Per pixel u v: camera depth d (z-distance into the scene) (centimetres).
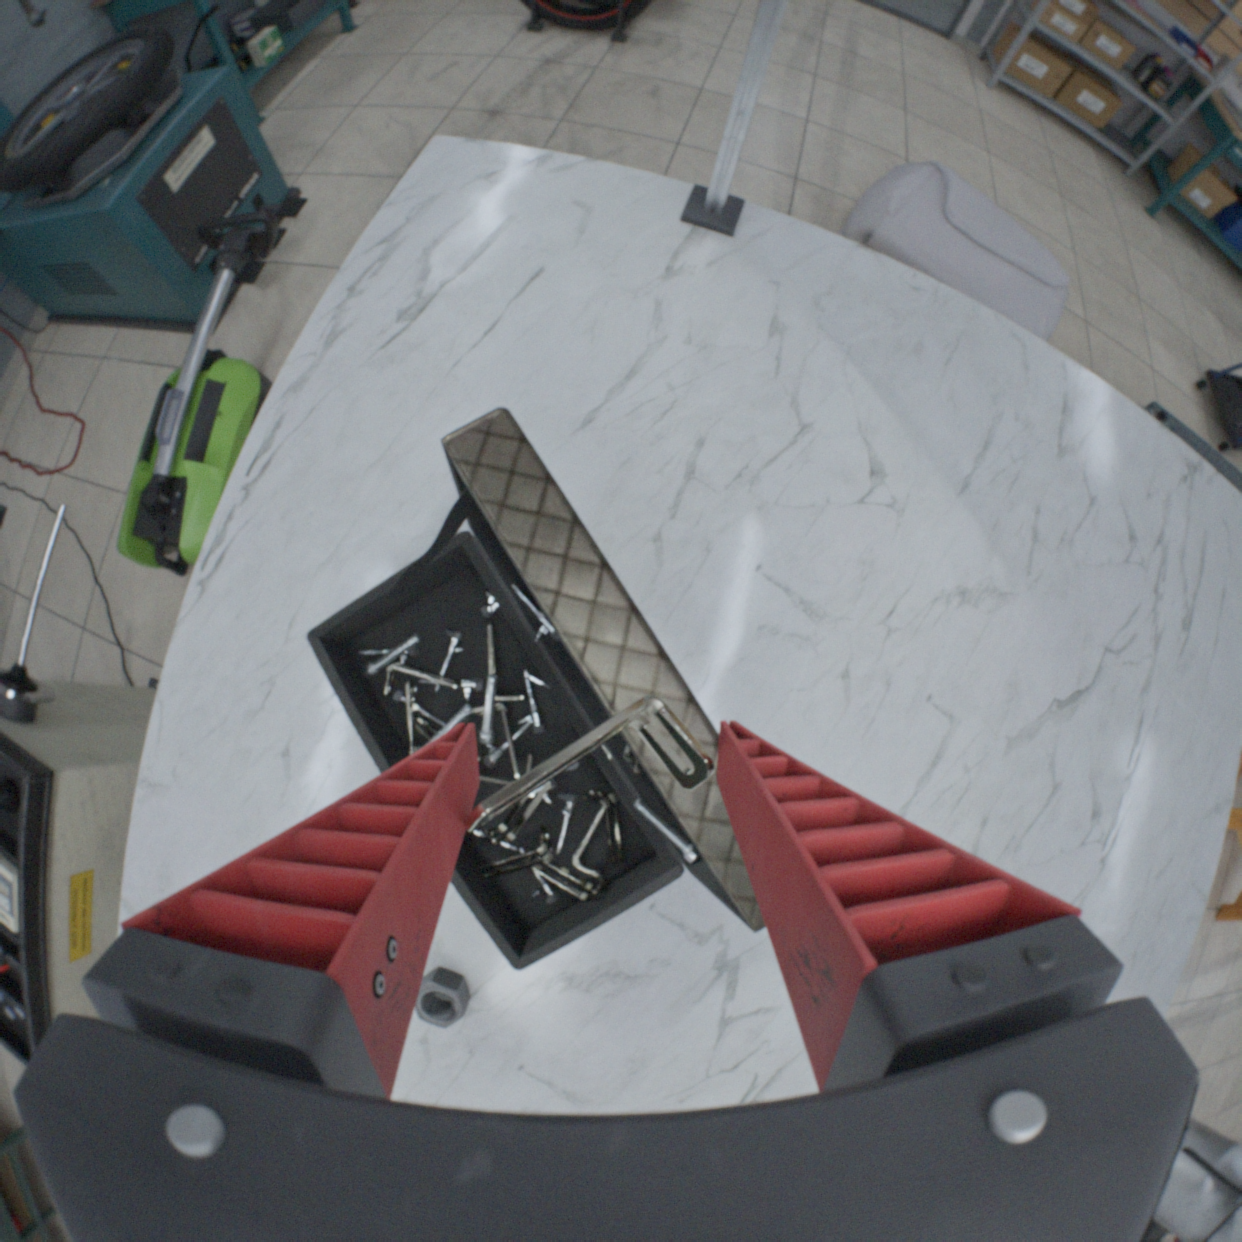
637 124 164.5
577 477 52.6
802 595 52.5
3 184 63.9
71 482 136.3
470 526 42.6
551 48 169.8
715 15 180.5
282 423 51.5
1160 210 192.2
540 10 160.2
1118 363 167.4
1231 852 146.1
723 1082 46.2
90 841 63.5
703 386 54.5
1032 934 6.1
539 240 55.8
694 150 164.0
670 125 165.4
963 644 53.1
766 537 53.0
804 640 52.0
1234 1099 129.7
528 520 29.8
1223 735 54.6
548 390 53.5
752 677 51.3
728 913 48.6
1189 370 173.1
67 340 142.0
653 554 52.1
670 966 47.6
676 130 165.1
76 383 140.4
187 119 91.6
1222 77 93.9
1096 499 56.7
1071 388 58.6
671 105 167.2
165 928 6.5
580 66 168.5
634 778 42.0
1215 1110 128.8
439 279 54.5
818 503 53.8
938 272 130.0
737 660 51.4
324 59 165.2
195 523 111.7
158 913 6.4
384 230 55.1
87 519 135.5
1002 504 55.4
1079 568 55.3
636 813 42.8
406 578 43.4
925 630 53.0
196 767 46.9
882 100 177.8
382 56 166.0
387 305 53.8
